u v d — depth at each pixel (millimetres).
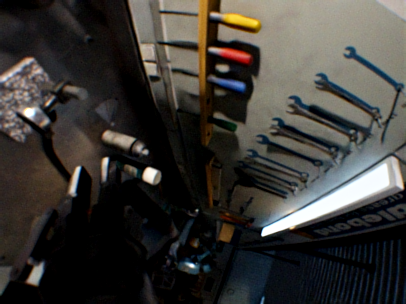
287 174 675
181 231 2196
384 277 2929
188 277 9203
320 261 5866
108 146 459
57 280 54
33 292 654
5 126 131
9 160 167
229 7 221
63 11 140
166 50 358
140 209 97
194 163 933
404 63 197
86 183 113
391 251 3041
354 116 367
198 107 524
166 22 262
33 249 57
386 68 226
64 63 206
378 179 468
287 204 1044
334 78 302
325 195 817
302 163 631
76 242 72
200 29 235
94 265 67
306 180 669
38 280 53
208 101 454
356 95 314
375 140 400
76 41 202
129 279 71
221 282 9728
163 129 745
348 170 565
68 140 312
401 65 204
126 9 239
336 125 418
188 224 2252
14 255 197
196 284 9390
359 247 4188
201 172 1017
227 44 303
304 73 319
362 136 410
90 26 209
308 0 177
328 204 751
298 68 313
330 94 342
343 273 4393
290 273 7806
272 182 777
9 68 112
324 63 280
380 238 1076
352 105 342
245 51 311
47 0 90
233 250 10668
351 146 461
